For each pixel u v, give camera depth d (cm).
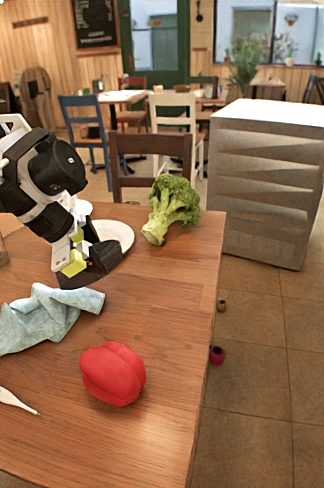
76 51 423.8
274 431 98.8
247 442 96.4
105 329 49.8
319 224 210.7
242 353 126.8
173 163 327.1
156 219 67.3
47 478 31.2
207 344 46.5
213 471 89.4
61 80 457.6
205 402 109.6
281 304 149.1
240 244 175.2
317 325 136.7
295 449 92.9
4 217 84.6
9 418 37.2
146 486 30.6
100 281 59.9
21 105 472.9
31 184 33.5
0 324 49.1
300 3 323.9
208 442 97.4
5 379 42.2
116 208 86.1
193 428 36.0
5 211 37.4
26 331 45.5
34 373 43.1
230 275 169.2
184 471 31.8
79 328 50.1
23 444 34.4
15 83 465.3
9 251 70.1
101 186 282.4
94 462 32.8
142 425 36.5
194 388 40.5
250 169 147.6
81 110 480.2
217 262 63.5
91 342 47.7
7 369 43.6
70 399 39.7
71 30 408.9
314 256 180.3
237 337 133.9
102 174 308.4
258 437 97.5
